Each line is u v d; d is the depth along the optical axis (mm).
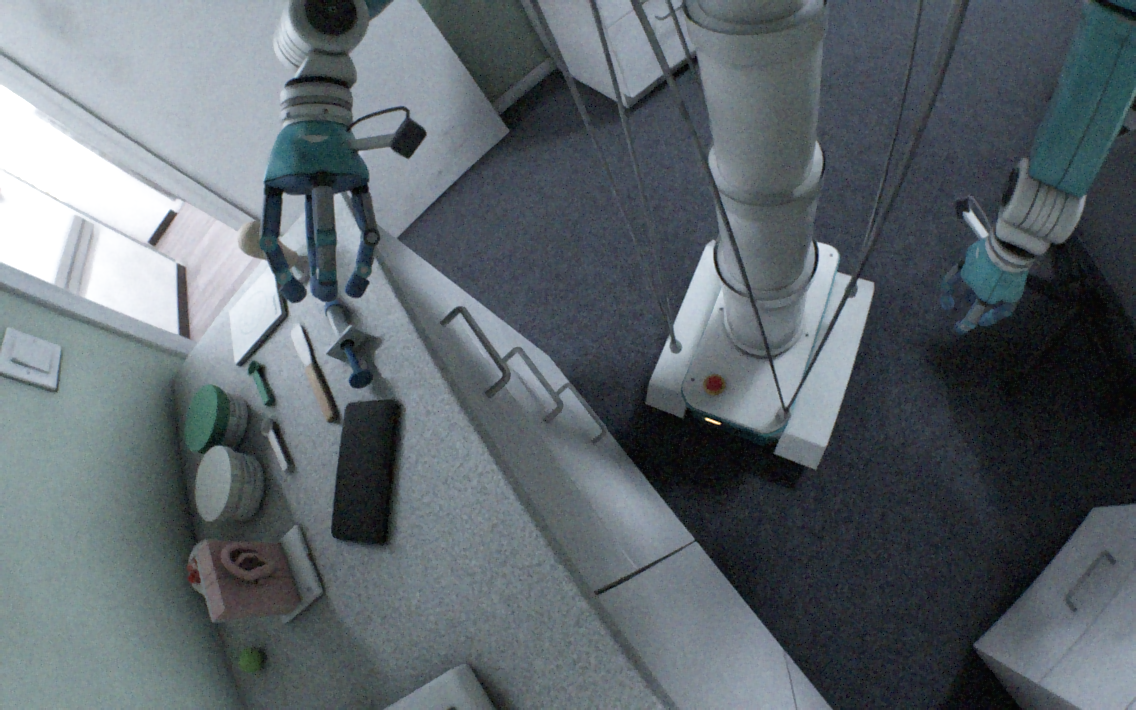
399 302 471
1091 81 205
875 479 978
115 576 369
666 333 1294
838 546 965
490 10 1509
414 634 349
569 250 1506
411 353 442
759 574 1013
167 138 1043
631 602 404
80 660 275
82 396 465
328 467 440
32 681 220
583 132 1660
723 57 334
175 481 533
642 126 1565
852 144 1248
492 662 319
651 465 1195
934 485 918
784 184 471
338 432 448
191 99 1019
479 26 1537
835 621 912
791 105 368
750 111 382
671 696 311
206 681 379
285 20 269
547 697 296
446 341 550
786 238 555
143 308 2178
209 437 465
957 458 912
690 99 1528
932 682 776
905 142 1183
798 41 302
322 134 303
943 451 931
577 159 1625
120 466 464
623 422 1260
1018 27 1112
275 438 472
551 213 1586
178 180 1170
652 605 443
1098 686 371
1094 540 638
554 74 1843
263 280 585
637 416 1251
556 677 299
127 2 730
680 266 1341
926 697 769
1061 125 245
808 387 984
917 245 1092
